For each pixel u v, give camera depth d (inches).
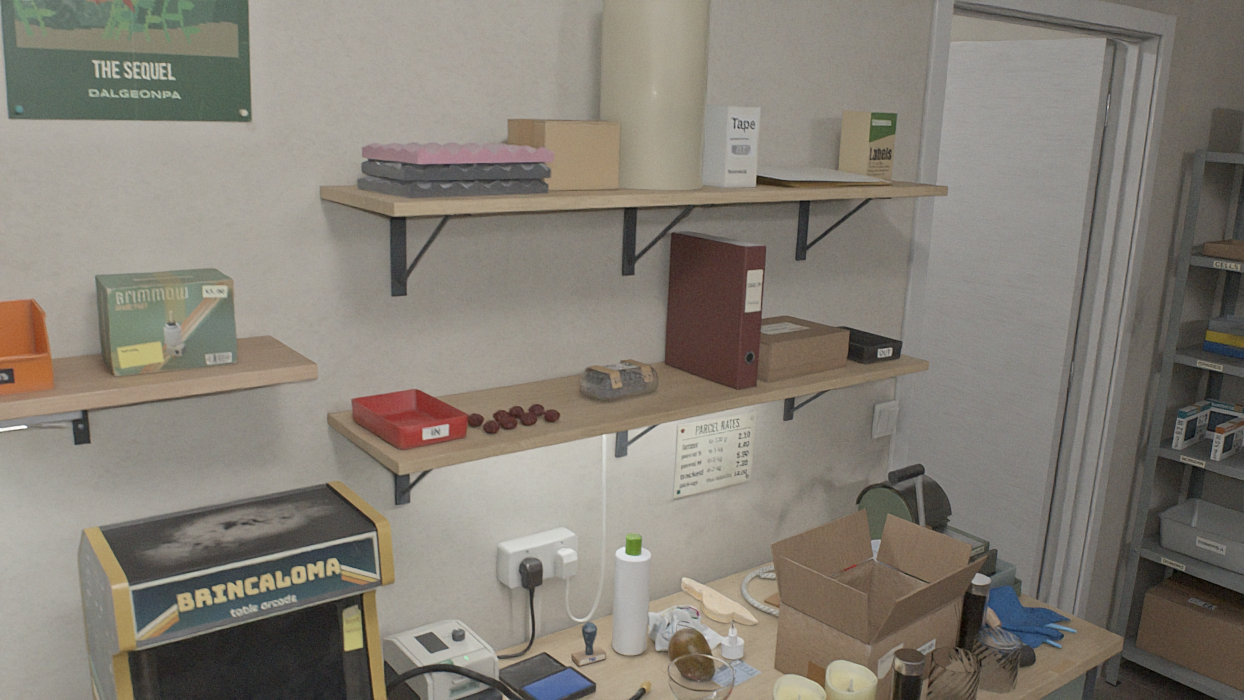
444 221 55.23
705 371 70.64
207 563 44.10
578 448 72.24
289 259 56.97
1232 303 127.60
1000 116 124.43
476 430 58.11
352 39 56.40
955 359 134.29
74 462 52.35
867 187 70.16
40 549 52.20
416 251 61.53
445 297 63.38
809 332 73.72
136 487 54.53
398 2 57.50
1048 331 121.43
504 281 65.68
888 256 88.22
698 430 78.79
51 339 50.47
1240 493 130.17
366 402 59.13
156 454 54.82
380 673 51.61
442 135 60.91
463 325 64.57
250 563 44.97
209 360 49.99
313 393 59.52
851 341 82.48
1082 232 116.38
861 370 74.58
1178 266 117.90
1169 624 125.49
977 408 131.85
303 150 56.11
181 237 53.22
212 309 49.53
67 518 52.71
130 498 54.46
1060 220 118.55
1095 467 120.00
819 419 87.32
